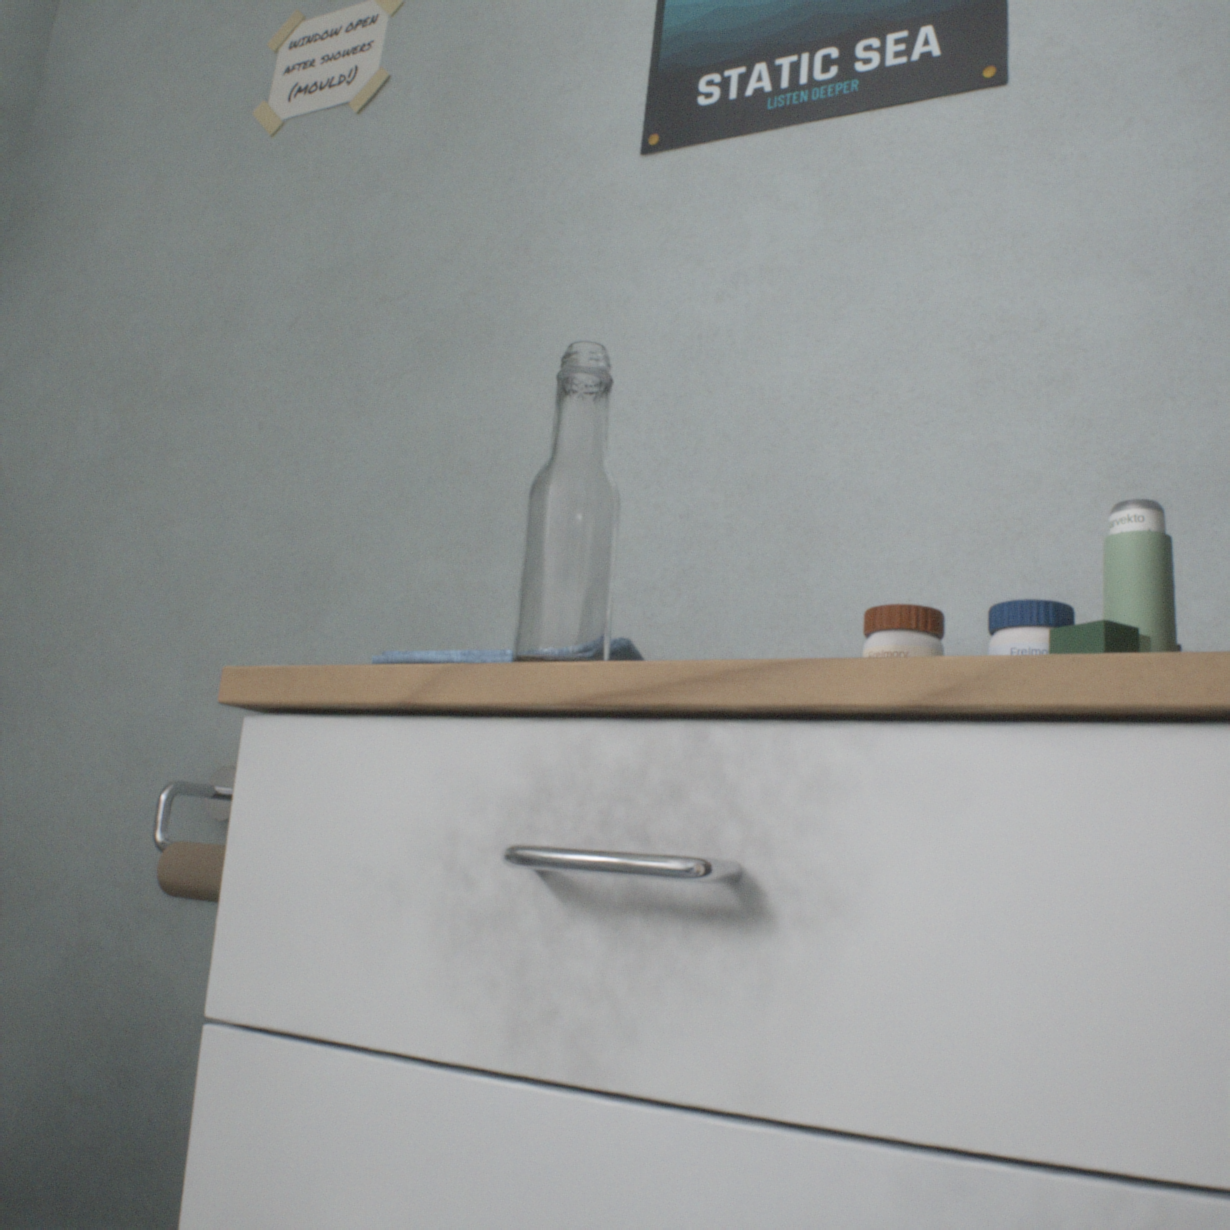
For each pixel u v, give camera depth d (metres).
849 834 0.452
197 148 1.261
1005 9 0.848
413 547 0.993
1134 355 0.753
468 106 1.083
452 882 0.530
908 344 0.827
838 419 0.840
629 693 0.496
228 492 1.114
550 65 1.047
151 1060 1.003
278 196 1.179
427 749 0.553
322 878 0.564
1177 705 0.398
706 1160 0.449
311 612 1.030
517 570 0.939
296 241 1.150
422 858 0.540
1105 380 0.758
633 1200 0.459
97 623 1.160
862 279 0.855
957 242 0.827
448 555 0.974
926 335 0.823
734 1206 0.440
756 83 0.937
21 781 1.162
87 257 1.311
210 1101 0.566
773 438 0.860
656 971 0.476
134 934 1.044
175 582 1.120
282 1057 0.552
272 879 0.578
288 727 0.595
